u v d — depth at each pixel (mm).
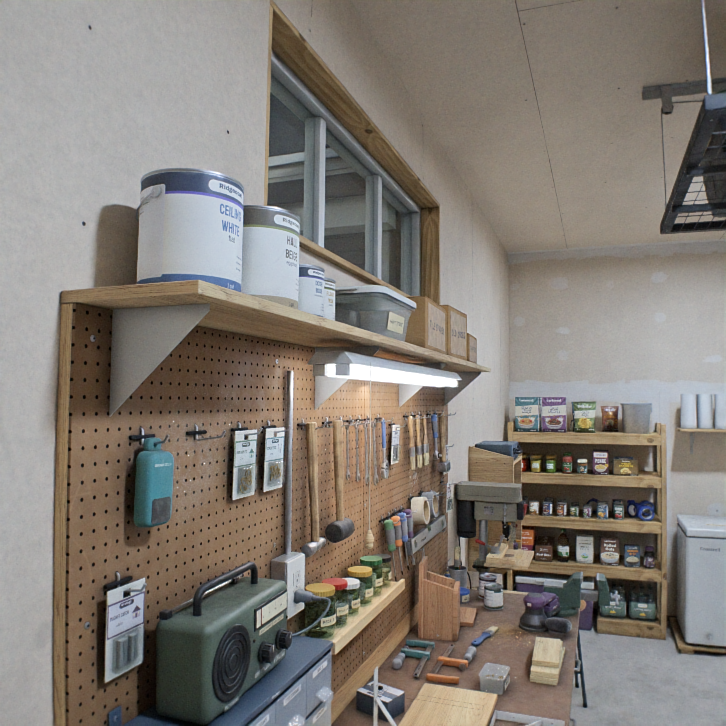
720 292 5063
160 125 1135
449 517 3307
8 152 829
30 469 860
